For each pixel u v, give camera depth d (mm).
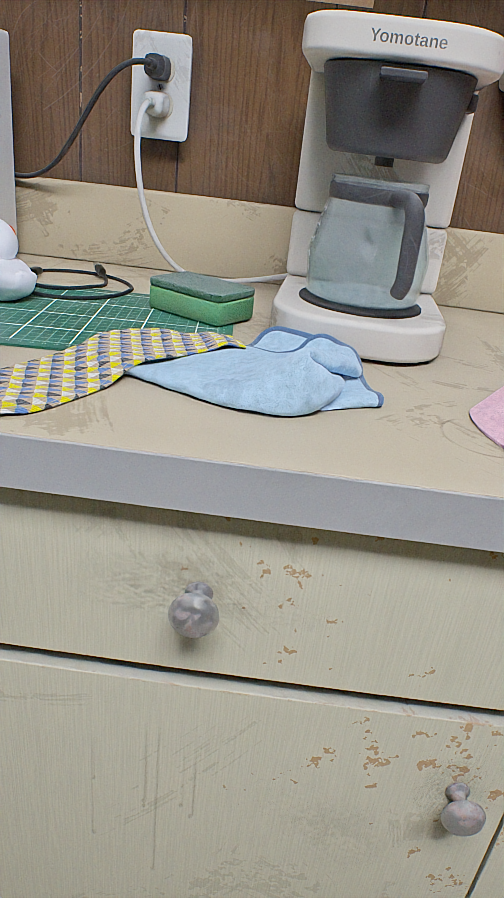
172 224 834
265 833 552
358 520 389
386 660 458
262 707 486
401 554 418
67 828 569
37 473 390
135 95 762
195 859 576
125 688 487
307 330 578
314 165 671
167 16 749
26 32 766
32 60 779
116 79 782
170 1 743
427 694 469
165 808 547
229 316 634
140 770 527
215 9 743
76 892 613
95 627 463
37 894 620
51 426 395
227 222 828
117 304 666
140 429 405
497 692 464
